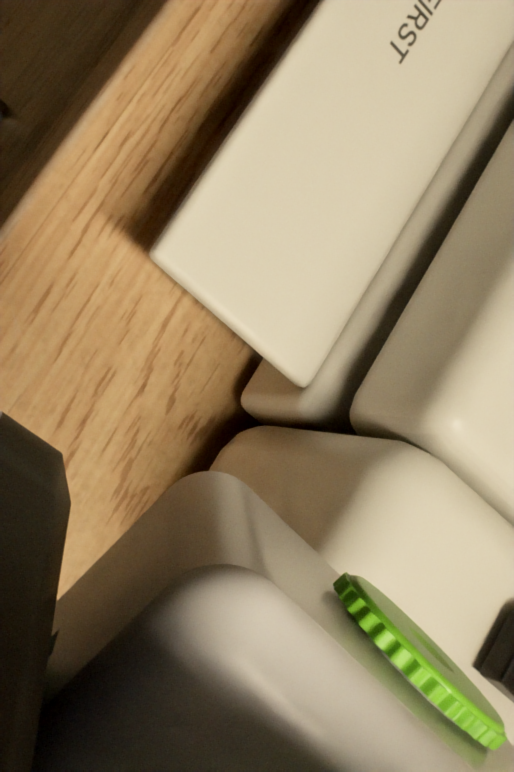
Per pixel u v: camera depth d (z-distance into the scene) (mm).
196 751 57
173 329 306
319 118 283
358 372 292
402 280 298
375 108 292
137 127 299
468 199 297
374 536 244
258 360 320
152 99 300
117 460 299
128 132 297
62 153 289
